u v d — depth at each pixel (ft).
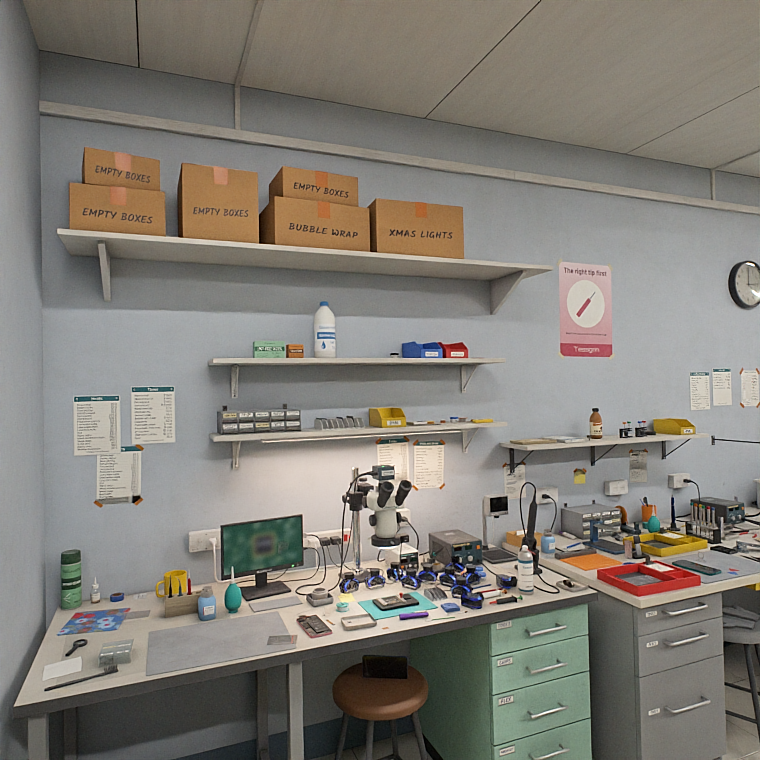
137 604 6.440
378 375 8.045
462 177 8.635
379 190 8.115
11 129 5.170
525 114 8.350
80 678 4.786
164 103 7.052
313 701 7.588
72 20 6.046
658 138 9.266
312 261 7.169
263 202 7.487
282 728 7.425
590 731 6.566
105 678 4.777
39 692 4.575
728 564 7.380
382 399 8.060
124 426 6.800
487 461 8.688
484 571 7.335
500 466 8.774
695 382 10.374
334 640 5.410
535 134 9.023
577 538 8.814
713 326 10.597
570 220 9.393
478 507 8.610
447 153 8.547
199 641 5.435
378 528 6.171
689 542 8.324
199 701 7.048
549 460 9.124
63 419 6.560
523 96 7.829
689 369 10.340
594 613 6.953
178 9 5.905
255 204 6.558
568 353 9.313
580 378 9.397
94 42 6.431
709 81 7.541
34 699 4.471
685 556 7.757
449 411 8.460
